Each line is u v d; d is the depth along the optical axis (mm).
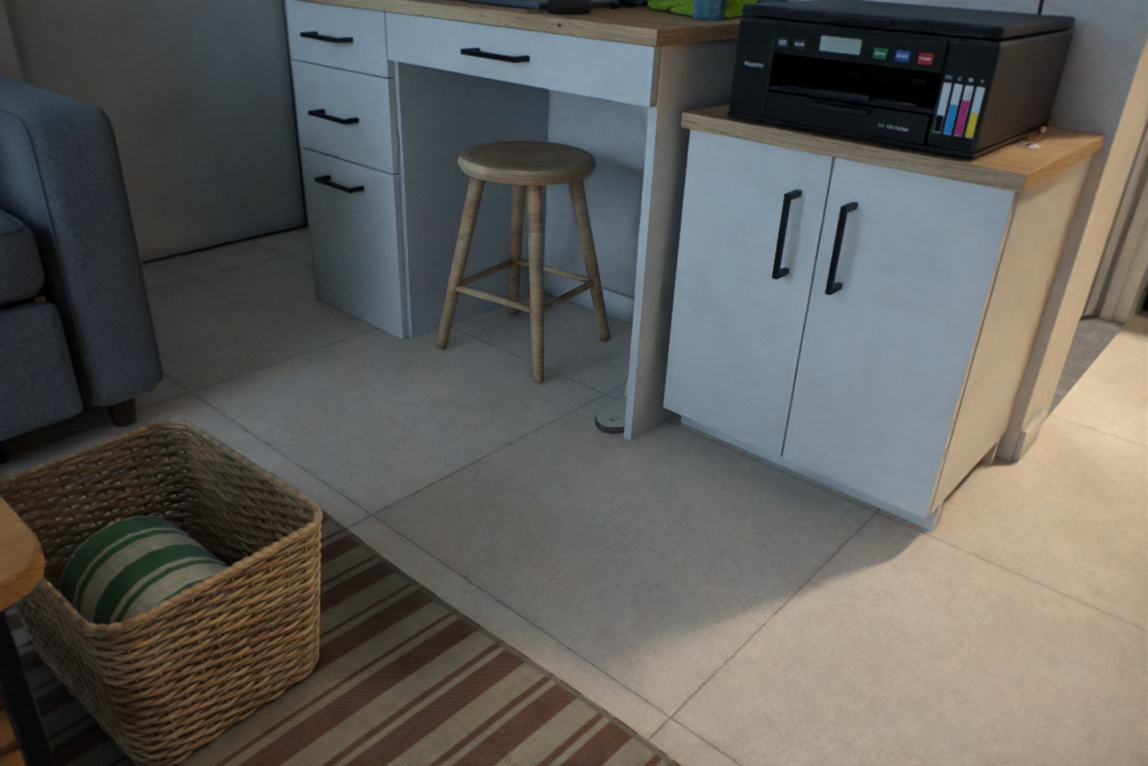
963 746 1069
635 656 1182
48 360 1453
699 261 1517
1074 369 2054
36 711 743
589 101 2072
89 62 2181
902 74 1391
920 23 1159
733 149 1401
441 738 1041
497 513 1462
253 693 1044
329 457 1597
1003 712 1119
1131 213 2237
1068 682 1170
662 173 1472
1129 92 1361
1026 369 1599
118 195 1460
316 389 1830
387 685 1110
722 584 1322
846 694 1136
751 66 1339
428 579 1307
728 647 1204
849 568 1368
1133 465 1679
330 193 2070
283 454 1600
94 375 1535
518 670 1142
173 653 923
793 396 1478
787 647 1208
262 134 2592
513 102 2068
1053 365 1678
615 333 2148
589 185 2157
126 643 873
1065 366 2067
